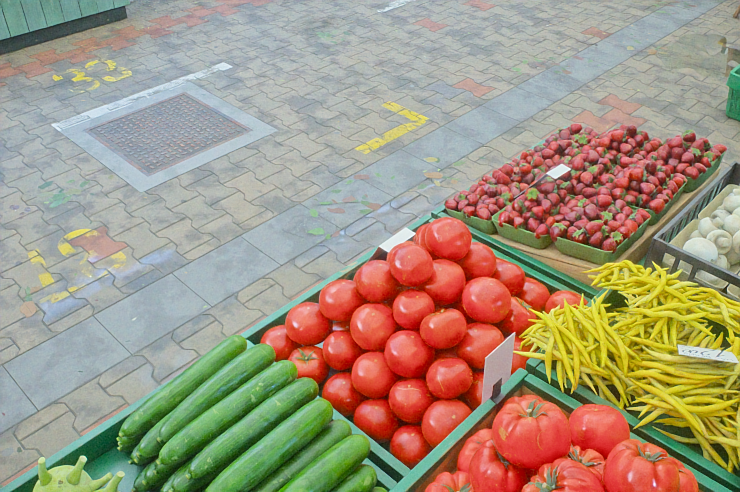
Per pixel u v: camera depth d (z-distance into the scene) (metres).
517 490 0.861
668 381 0.996
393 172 3.243
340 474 0.950
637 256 1.469
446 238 1.215
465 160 3.331
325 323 1.262
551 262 1.466
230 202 3.035
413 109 3.737
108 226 2.888
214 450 0.945
